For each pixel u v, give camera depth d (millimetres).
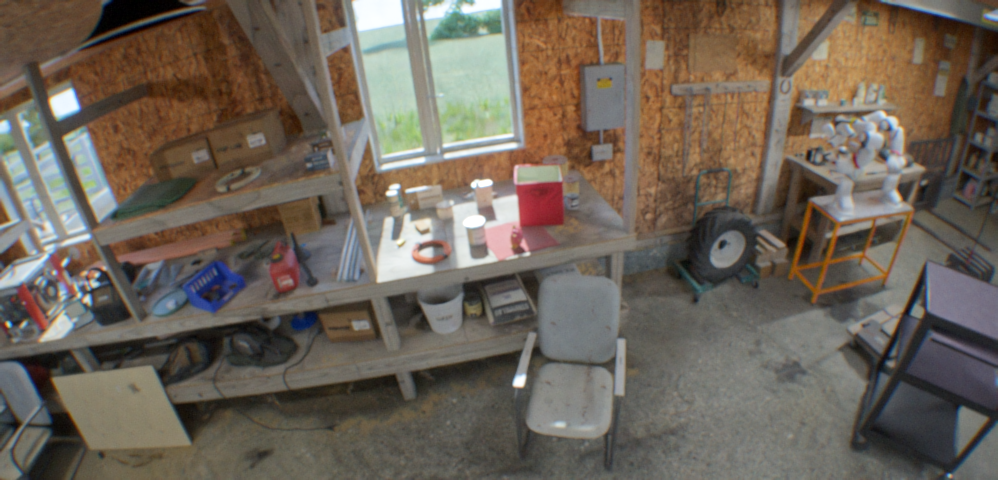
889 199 2827
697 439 2343
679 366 2848
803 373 2597
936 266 1757
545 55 2858
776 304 3224
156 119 2507
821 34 2613
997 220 3771
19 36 818
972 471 1620
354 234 2734
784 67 3088
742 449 2225
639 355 2986
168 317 2162
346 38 2367
